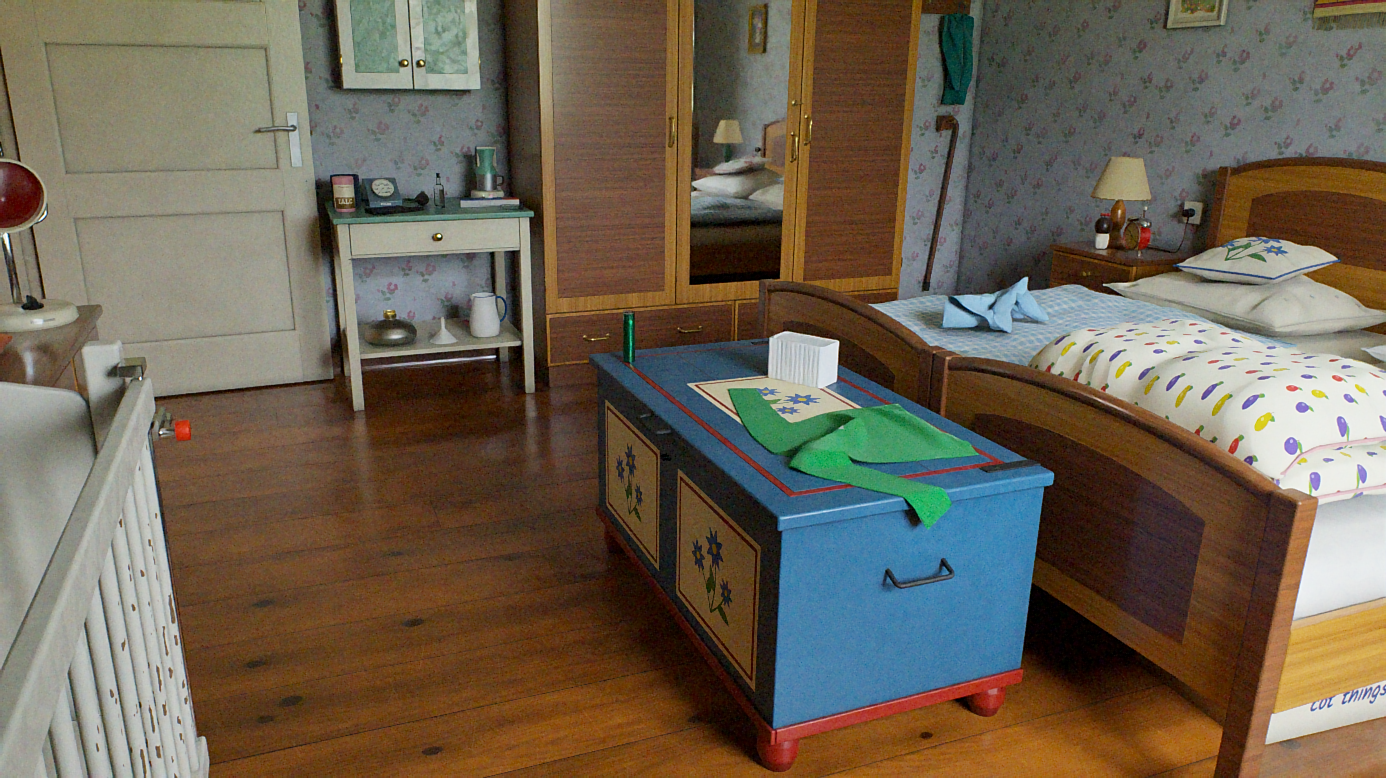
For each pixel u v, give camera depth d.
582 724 1.991
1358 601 1.703
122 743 0.831
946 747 1.934
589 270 4.036
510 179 4.393
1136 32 4.163
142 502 1.065
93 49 3.577
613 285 4.093
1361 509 1.856
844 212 4.399
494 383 4.221
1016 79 4.857
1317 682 1.669
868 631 1.811
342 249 3.663
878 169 4.401
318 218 4.144
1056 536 2.034
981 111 5.119
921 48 4.964
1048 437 2.027
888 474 1.814
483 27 4.173
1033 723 2.010
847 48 4.182
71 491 1.187
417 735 1.952
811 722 1.813
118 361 1.159
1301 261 3.167
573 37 3.753
